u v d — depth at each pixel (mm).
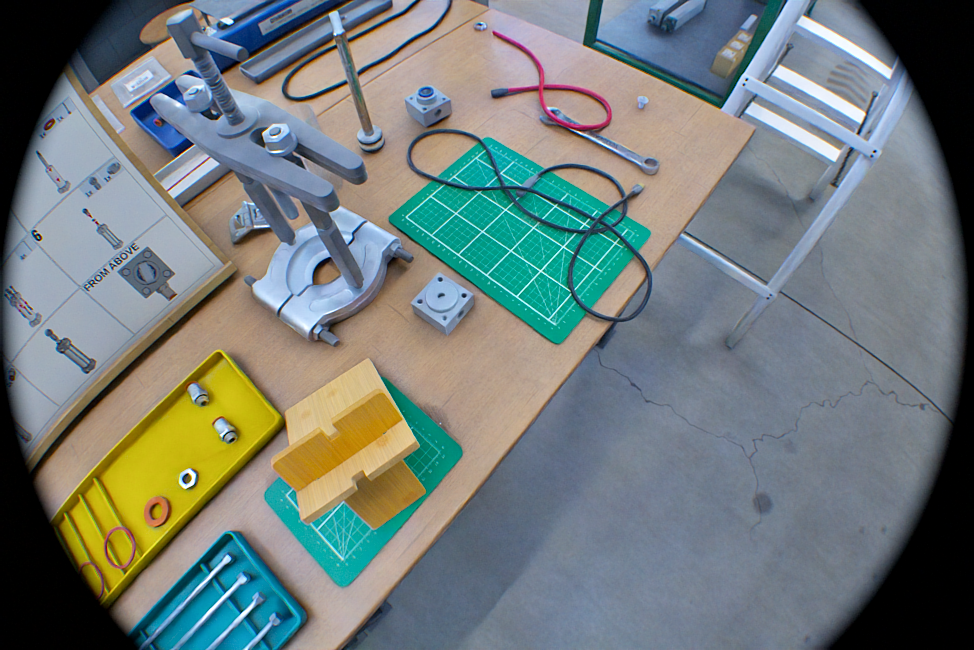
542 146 652
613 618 1064
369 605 377
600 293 524
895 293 1502
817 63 2243
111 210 439
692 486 1217
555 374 480
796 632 1003
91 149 406
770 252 1600
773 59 1305
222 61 766
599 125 656
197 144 341
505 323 511
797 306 1487
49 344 424
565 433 1303
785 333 1438
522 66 753
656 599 1080
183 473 425
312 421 424
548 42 790
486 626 1065
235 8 778
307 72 767
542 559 1142
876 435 1252
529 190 586
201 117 342
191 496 420
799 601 1045
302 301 500
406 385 478
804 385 1347
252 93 745
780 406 1318
